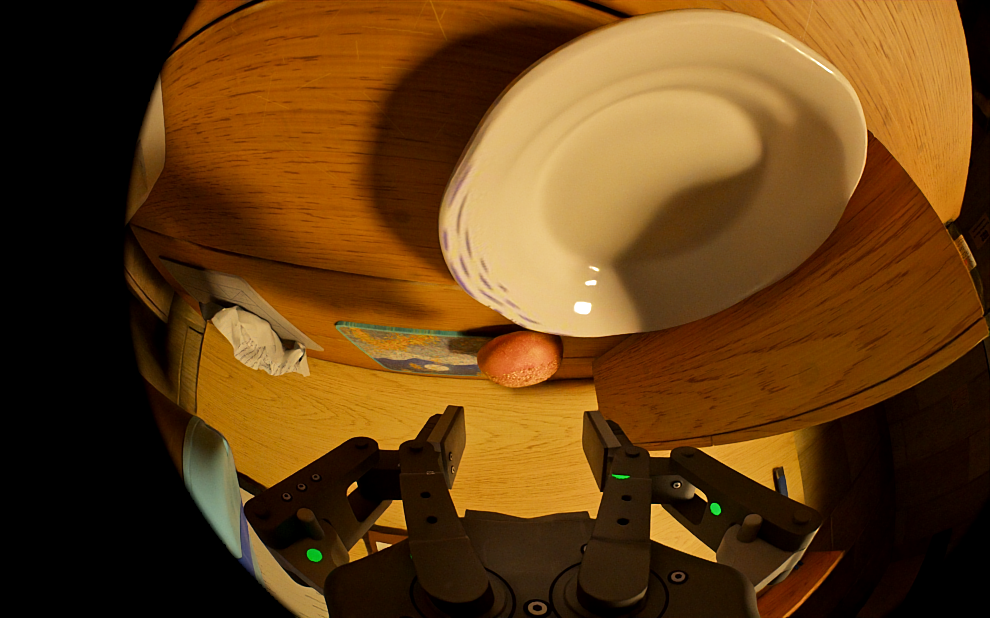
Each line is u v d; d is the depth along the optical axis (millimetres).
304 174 71
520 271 102
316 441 204
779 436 489
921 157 103
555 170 83
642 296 139
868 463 550
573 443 364
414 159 83
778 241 109
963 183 133
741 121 75
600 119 71
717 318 175
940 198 153
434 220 109
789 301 128
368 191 88
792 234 102
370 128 69
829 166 69
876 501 439
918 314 62
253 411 157
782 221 103
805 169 78
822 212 85
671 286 138
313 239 100
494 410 352
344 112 61
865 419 680
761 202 105
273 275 112
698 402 176
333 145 68
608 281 133
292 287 127
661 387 216
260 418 161
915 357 59
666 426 200
